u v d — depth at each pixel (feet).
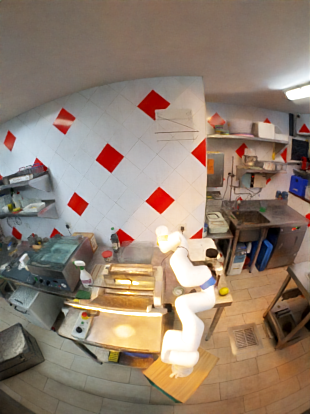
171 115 3.889
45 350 3.680
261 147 6.632
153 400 2.444
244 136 5.580
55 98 3.802
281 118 5.853
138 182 4.735
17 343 2.886
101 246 5.648
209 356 2.191
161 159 4.418
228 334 4.310
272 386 1.903
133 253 5.193
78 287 3.815
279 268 6.700
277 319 3.905
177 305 1.772
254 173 6.957
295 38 0.859
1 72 1.411
